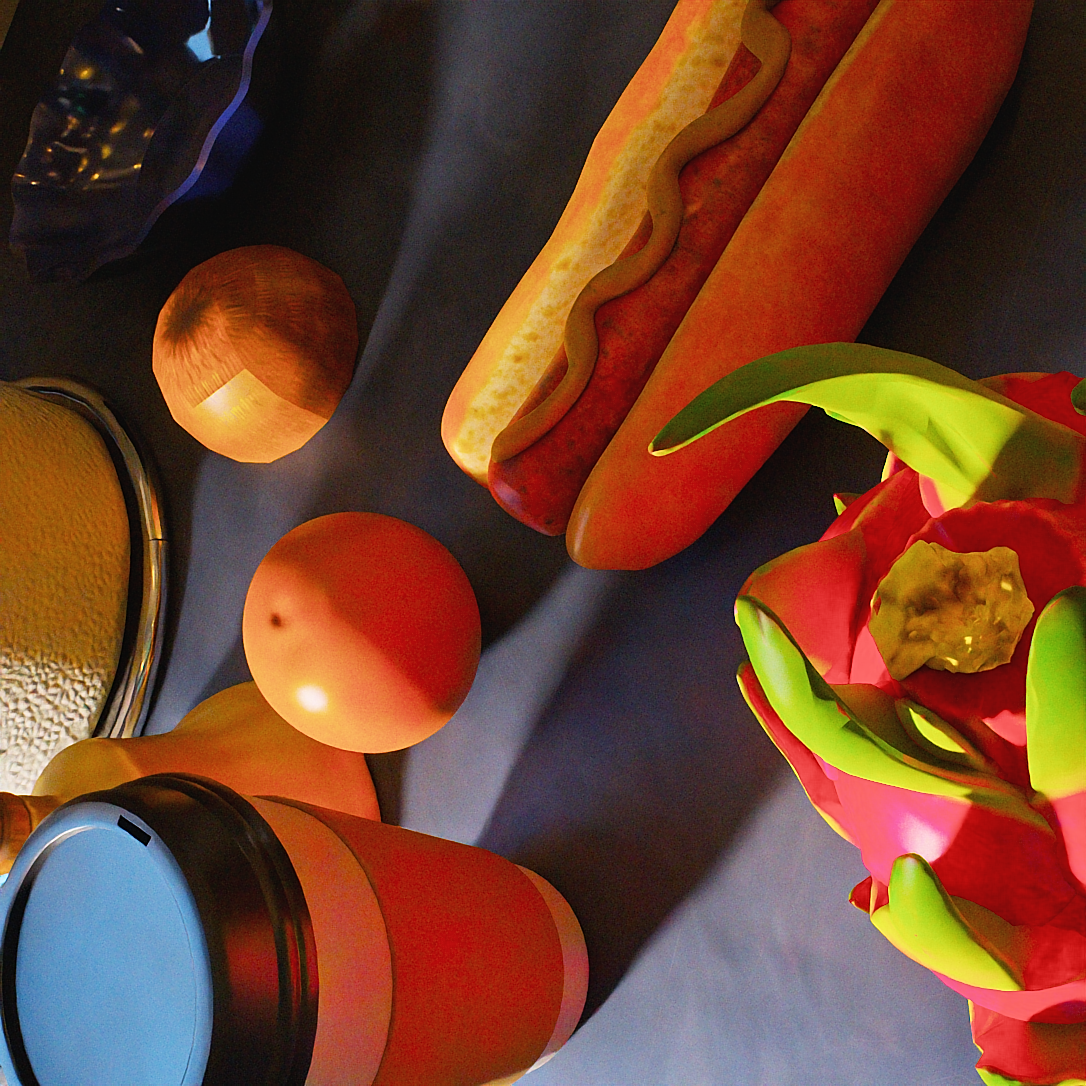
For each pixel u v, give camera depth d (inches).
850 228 9.28
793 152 9.16
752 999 9.89
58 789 11.19
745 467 9.83
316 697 10.48
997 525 4.68
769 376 4.38
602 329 9.76
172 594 14.46
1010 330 9.84
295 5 15.49
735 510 10.85
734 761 10.40
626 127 9.93
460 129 13.49
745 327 9.35
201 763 11.75
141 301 15.90
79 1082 7.80
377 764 12.38
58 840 8.16
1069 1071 6.07
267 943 7.43
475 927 9.16
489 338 10.28
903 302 10.38
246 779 11.88
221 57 15.67
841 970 9.56
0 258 18.02
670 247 9.54
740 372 4.41
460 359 12.83
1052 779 4.47
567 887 10.99
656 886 10.54
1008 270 9.94
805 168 9.13
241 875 7.58
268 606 10.68
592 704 11.22
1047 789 4.69
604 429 9.80
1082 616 3.87
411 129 13.89
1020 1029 6.35
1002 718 4.49
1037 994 5.57
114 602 14.18
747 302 9.30
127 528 14.54
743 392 4.34
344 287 13.86
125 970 7.70
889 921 5.38
